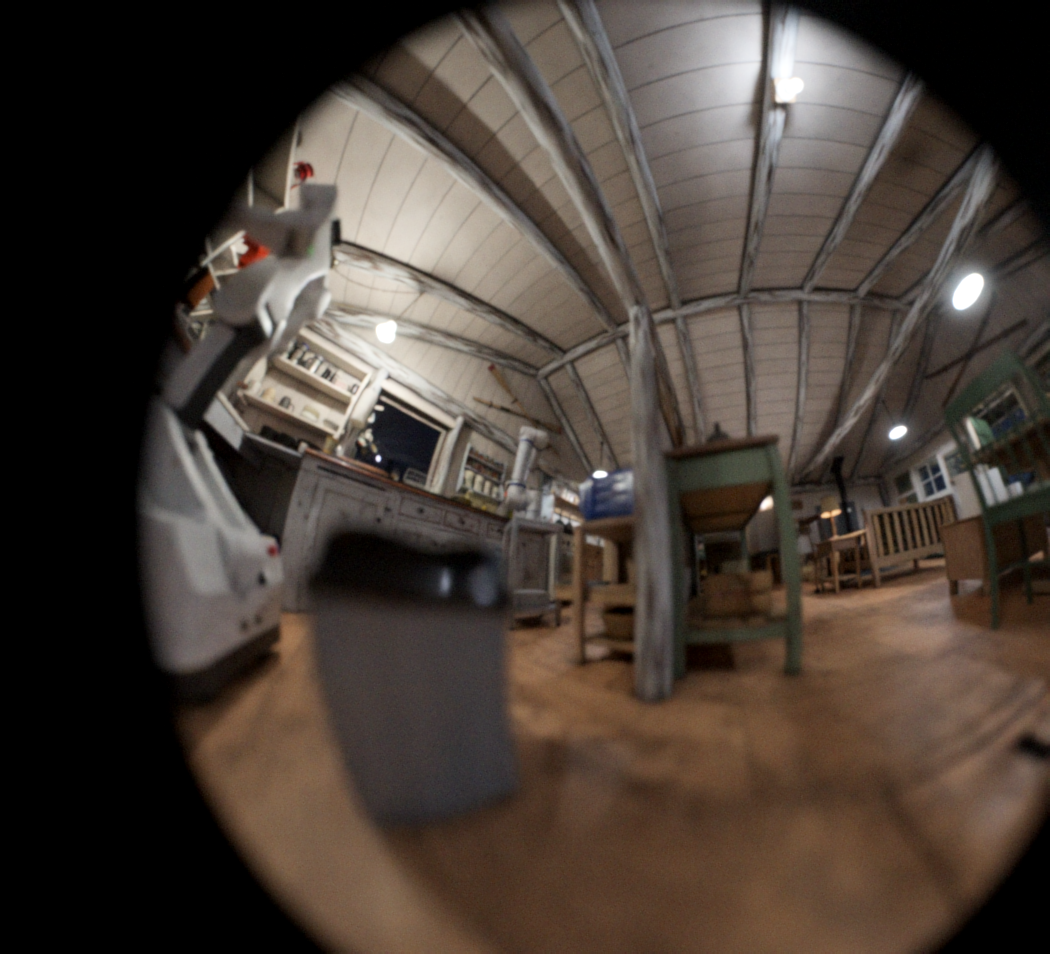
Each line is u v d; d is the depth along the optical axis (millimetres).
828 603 1242
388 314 632
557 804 169
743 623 631
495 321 1436
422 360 1170
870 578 1659
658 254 1125
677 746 323
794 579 578
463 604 204
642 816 160
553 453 3416
